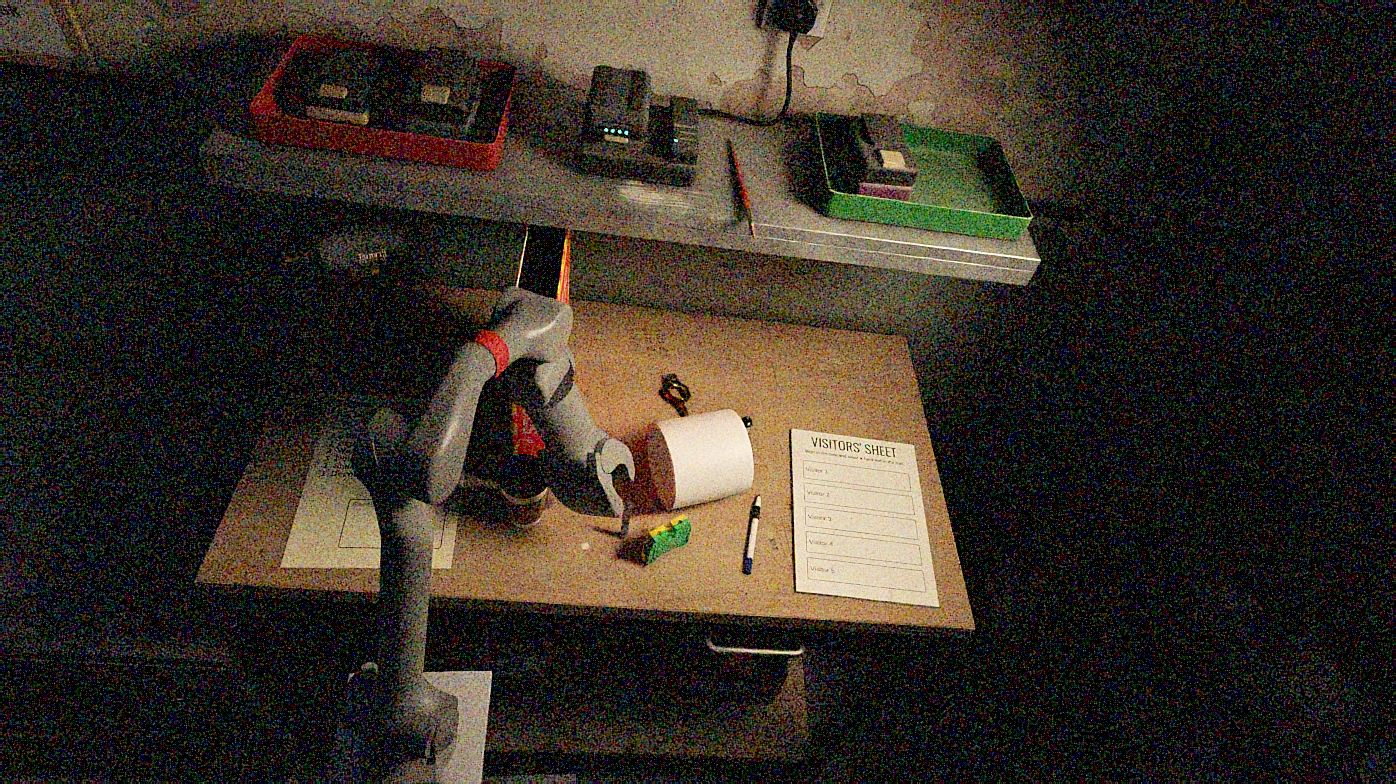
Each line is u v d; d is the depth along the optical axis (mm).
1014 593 1979
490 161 976
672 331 1440
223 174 948
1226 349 1588
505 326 788
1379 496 1419
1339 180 1298
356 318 1256
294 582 1028
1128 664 2043
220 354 1548
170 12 1068
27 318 1470
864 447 1329
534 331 812
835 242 1039
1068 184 1294
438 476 663
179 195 1280
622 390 1330
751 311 1489
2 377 1448
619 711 1688
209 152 927
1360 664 1463
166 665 1202
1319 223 1361
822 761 1682
